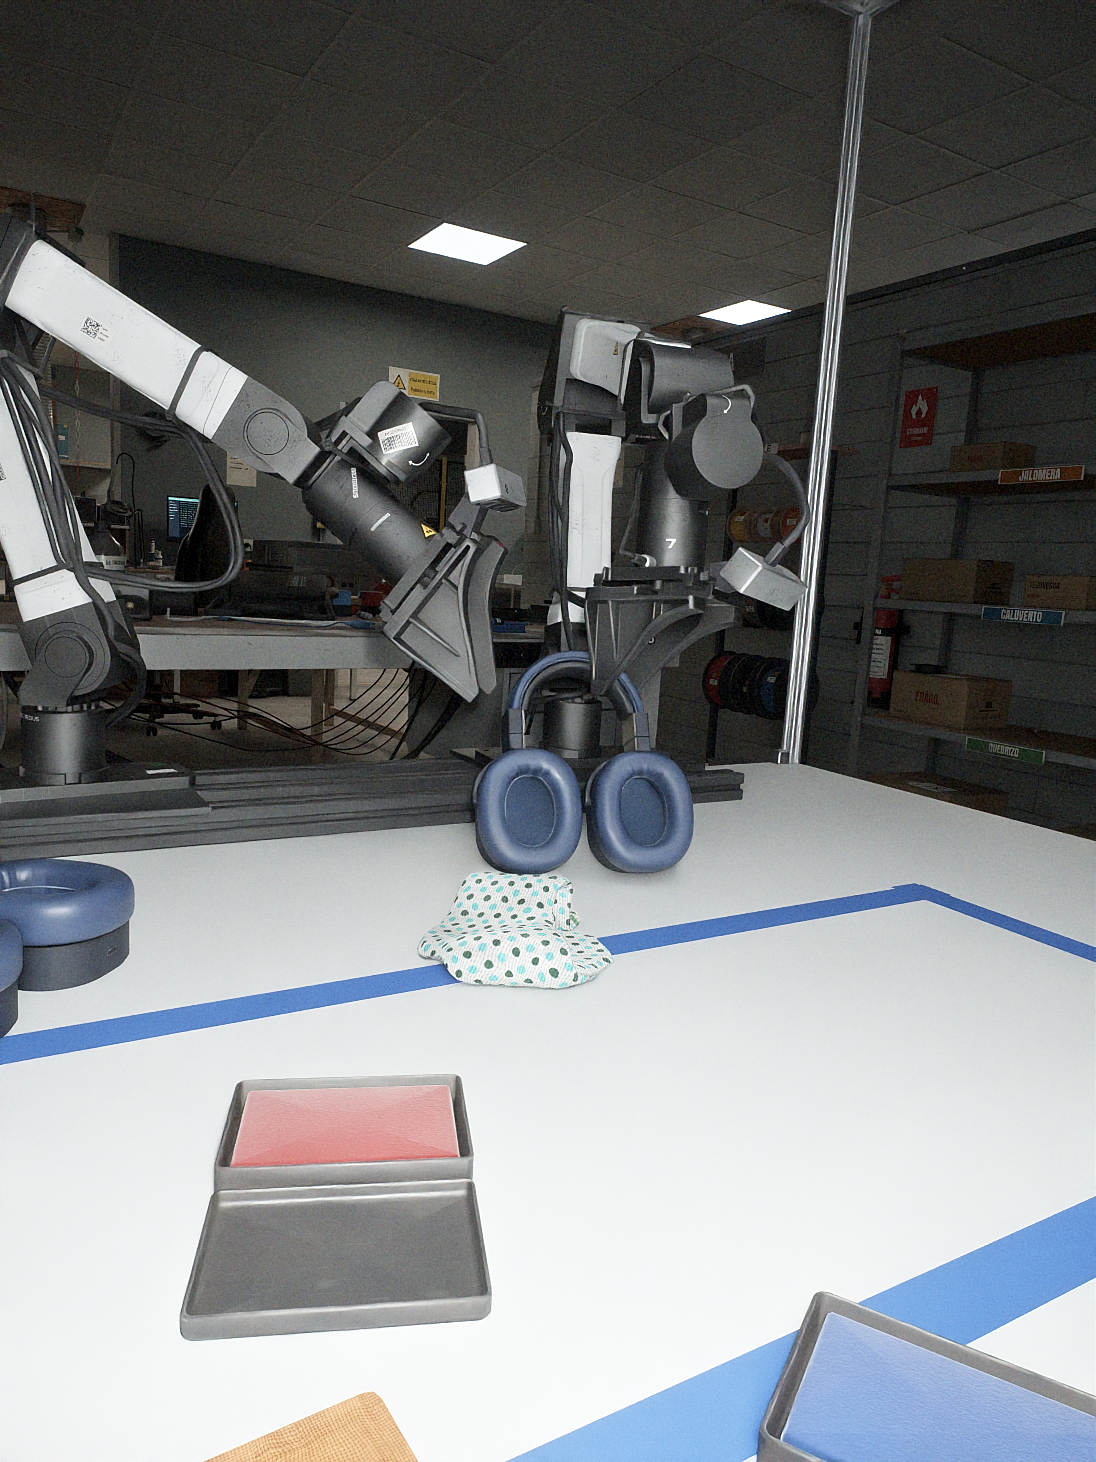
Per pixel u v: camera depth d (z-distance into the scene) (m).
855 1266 0.352
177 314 6.768
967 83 3.996
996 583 3.199
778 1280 0.343
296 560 4.927
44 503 0.753
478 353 7.914
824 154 4.718
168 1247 0.341
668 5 3.576
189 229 6.342
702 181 5.117
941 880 0.840
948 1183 0.406
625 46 3.871
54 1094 0.432
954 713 3.197
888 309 3.820
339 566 5.058
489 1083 0.463
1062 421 3.241
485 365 7.961
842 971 0.625
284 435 0.756
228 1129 0.386
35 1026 0.492
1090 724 3.185
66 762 0.799
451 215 5.811
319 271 7.094
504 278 7.004
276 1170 0.363
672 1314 0.324
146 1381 0.286
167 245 6.671
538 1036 0.513
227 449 0.762
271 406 0.758
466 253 6.475
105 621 0.783
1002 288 3.408
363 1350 0.302
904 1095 0.475
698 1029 0.532
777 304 7.252
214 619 2.221
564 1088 0.463
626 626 0.799
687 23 3.684
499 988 0.569
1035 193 5.029
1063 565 3.247
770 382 4.375
